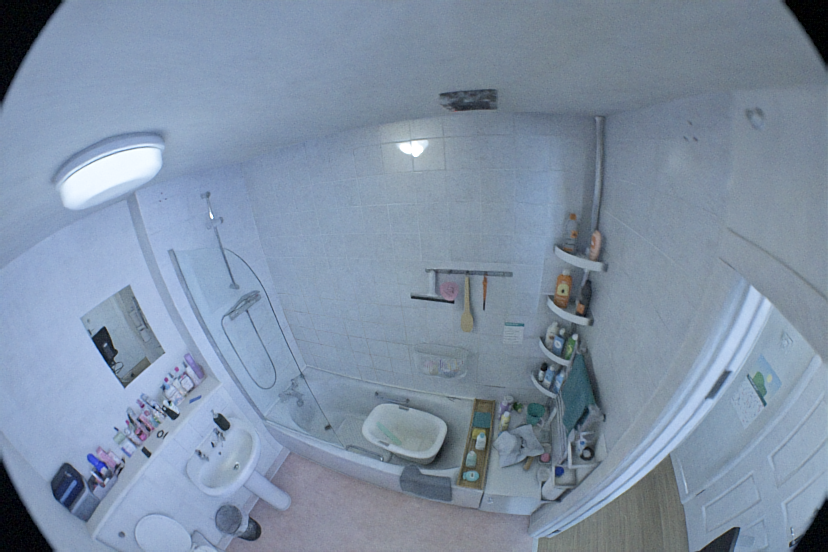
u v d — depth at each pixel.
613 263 0.865
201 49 0.149
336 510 1.434
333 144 1.206
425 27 0.240
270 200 1.482
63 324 0.466
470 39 0.279
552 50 0.287
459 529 1.289
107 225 0.734
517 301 1.340
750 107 0.133
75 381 0.487
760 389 0.599
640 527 0.907
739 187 0.221
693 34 0.099
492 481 1.212
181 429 0.986
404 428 1.888
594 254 0.953
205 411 1.184
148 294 1.040
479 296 1.392
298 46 0.234
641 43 0.179
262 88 0.345
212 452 1.070
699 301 0.363
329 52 0.278
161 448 0.808
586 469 0.763
